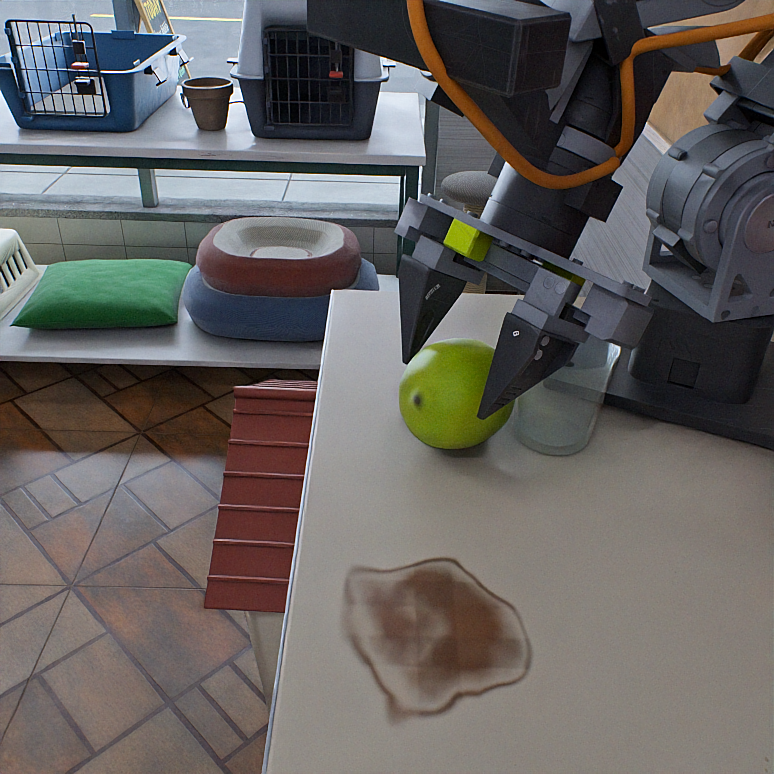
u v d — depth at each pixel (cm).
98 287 206.6
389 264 251.1
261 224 215.9
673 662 34.6
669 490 44.5
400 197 224.6
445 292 46.0
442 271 45.0
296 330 198.0
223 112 173.8
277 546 108.8
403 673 33.7
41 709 130.4
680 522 42.3
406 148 168.4
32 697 132.2
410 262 45.5
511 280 42.6
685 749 31.1
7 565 157.0
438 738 31.2
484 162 231.1
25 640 141.9
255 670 138.0
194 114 173.7
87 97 184.9
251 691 134.4
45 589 152.1
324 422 49.1
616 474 45.6
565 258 39.4
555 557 39.8
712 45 39.7
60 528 166.2
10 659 138.4
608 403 51.1
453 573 38.7
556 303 38.4
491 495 43.7
